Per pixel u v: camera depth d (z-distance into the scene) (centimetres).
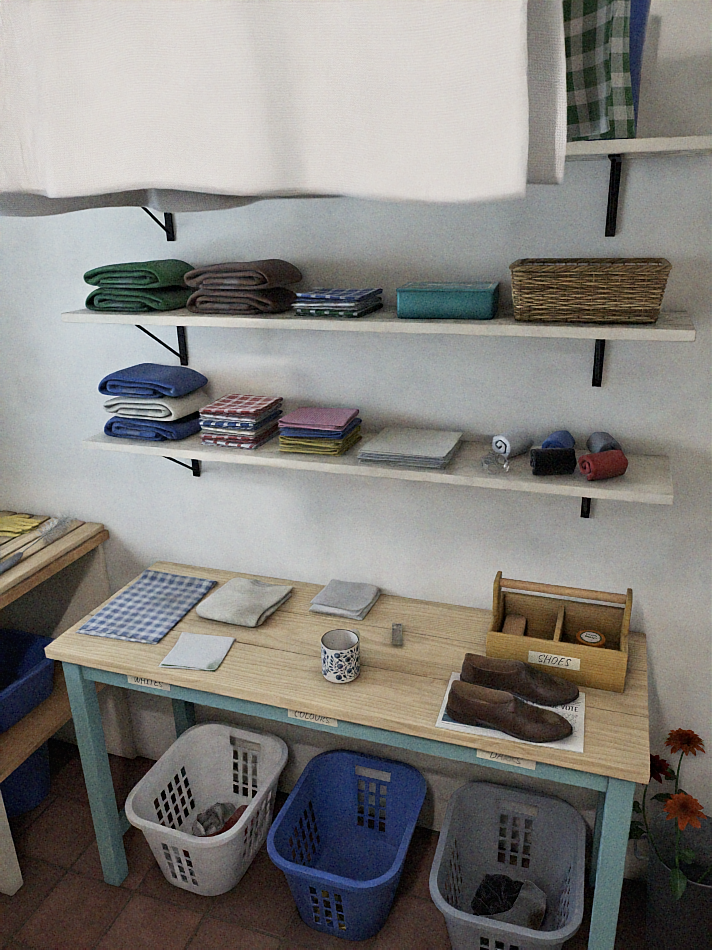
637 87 130.6
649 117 144.3
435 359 175.1
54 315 207.3
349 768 219.6
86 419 216.1
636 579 177.1
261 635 183.8
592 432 168.7
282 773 238.7
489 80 40.3
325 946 190.7
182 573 216.0
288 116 46.4
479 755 152.6
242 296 163.6
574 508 176.2
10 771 201.7
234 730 231.1
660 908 177.6
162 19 45.2
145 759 257.5
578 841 187.0
